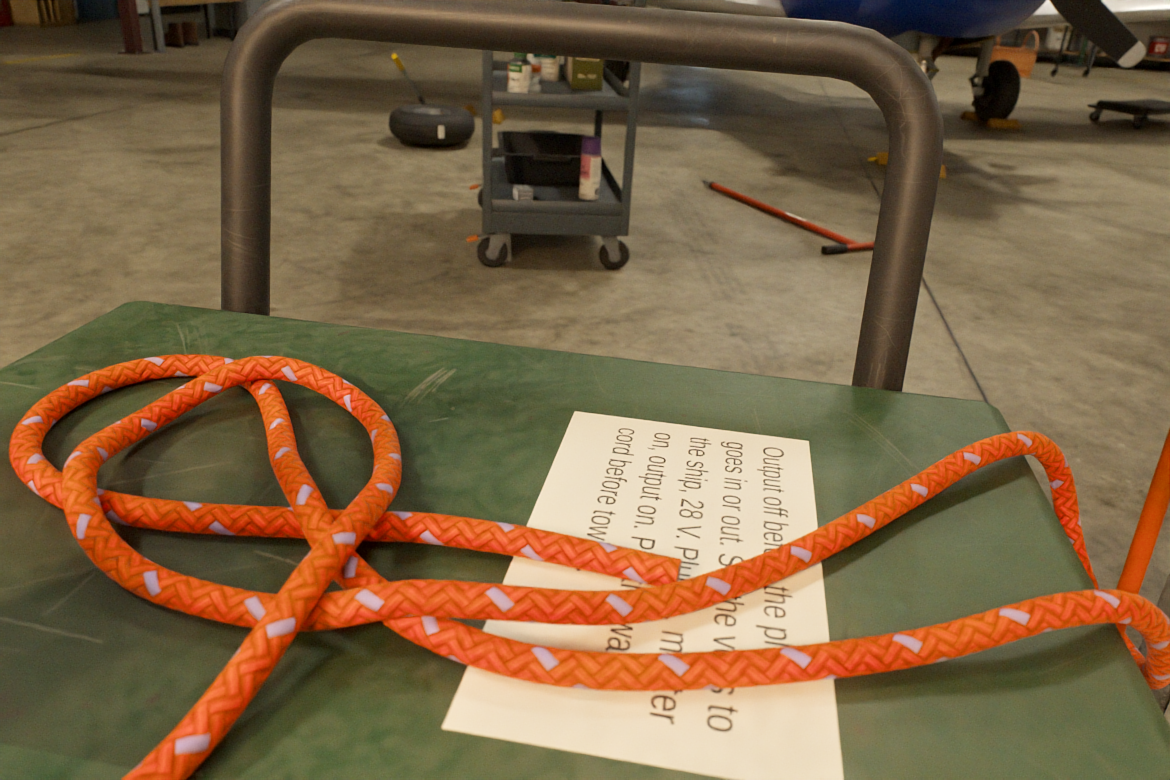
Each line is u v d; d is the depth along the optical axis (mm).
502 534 318
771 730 257
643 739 251
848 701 269
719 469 388
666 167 4487
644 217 3590
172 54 7381
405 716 254
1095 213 4119
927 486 366
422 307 2553
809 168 4674
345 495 354
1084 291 3048
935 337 2576
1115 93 8971
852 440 420
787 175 4483
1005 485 391
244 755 239
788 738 255
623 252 2934
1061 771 250
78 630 277
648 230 3420
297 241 3039
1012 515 369
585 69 3014
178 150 4185
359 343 489
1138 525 382
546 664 261
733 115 6177
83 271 2654
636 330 2490
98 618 282
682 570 322
